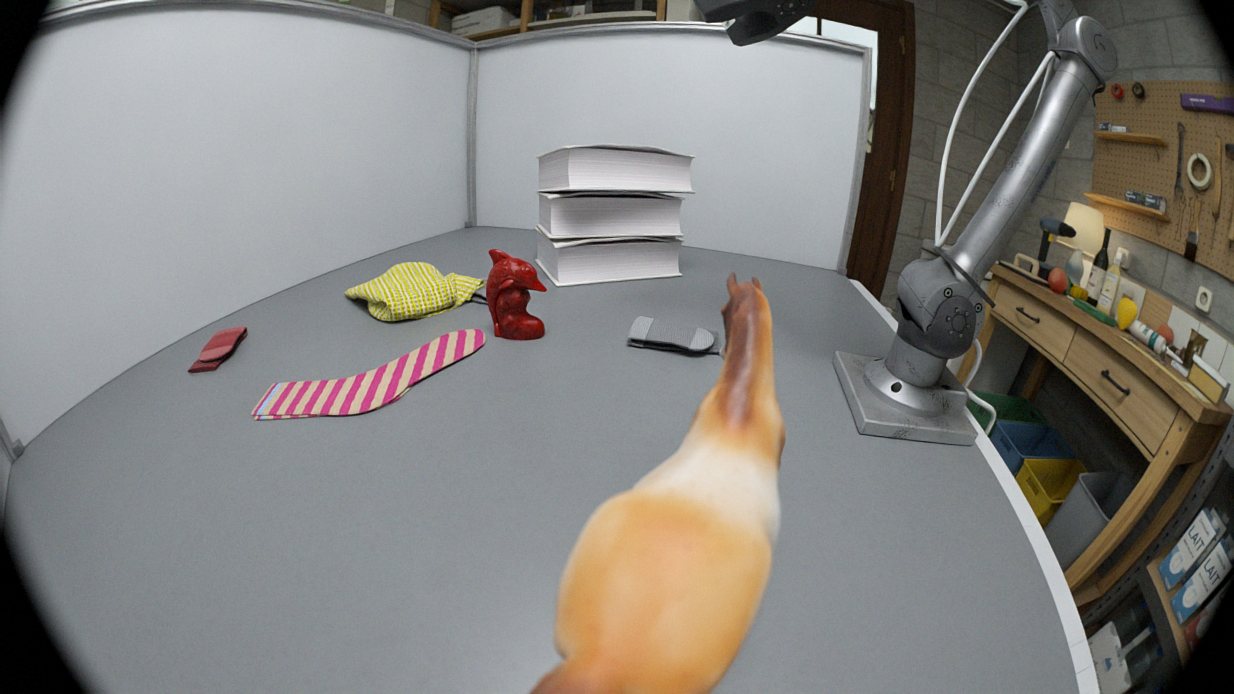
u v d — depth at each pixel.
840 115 0.714
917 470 0.244
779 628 0.144
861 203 1.603
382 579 0.150
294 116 0.458
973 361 1.063
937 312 0.251
